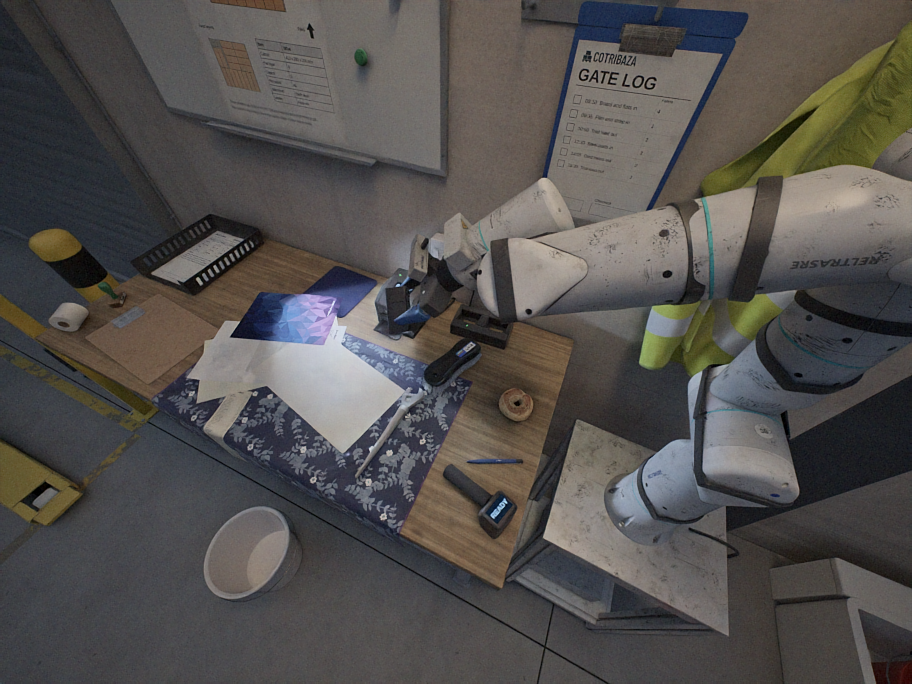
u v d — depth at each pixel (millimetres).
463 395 960
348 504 778
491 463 842
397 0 672
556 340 1092
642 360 897
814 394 458
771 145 601
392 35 716
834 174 288
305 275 1272
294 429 889
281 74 881
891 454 921
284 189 1185
